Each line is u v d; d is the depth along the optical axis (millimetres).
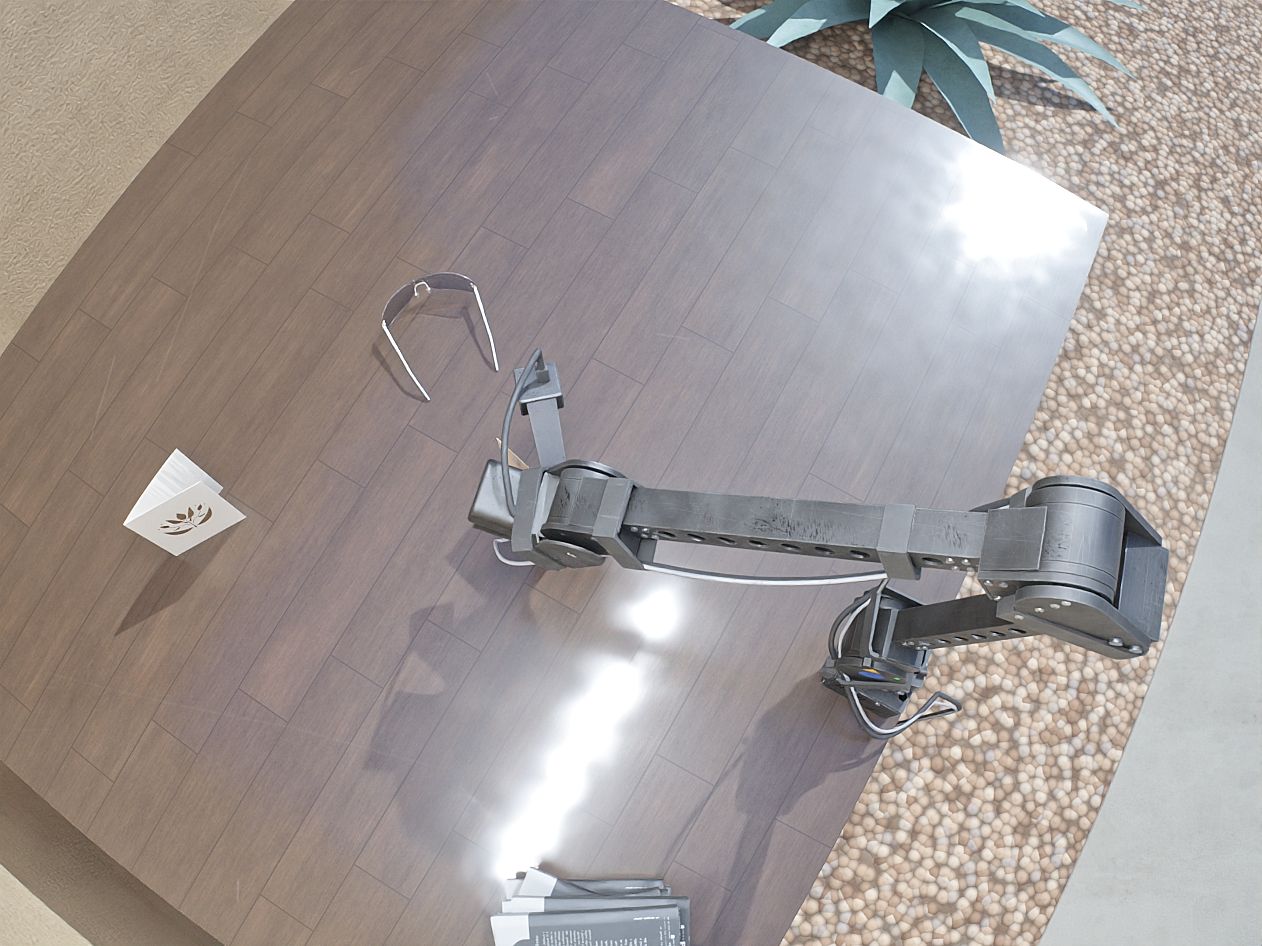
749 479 1182
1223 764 1728
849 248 1287
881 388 1222
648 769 1071
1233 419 1974
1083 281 1279
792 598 1135
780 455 1192
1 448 1187
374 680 1100
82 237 1700
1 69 1300
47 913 1212
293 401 1210
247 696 1090
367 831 1044
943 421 1208
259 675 1099
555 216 1298
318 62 1392
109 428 1197
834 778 1068
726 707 1094
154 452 1187
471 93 1368
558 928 816
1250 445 1953
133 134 1688
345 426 1200
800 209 1306
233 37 1802
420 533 1157
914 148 1345
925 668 1006
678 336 1242
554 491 857
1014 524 595
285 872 1026
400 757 1072
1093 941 1623
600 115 1355
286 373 1223
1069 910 1645
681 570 784
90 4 1403
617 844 1044
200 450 1188
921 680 1004
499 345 1236
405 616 1124
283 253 1280
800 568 1147
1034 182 1331
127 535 1151
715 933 1012
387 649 1112
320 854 1034
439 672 1104
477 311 1251
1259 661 1796
